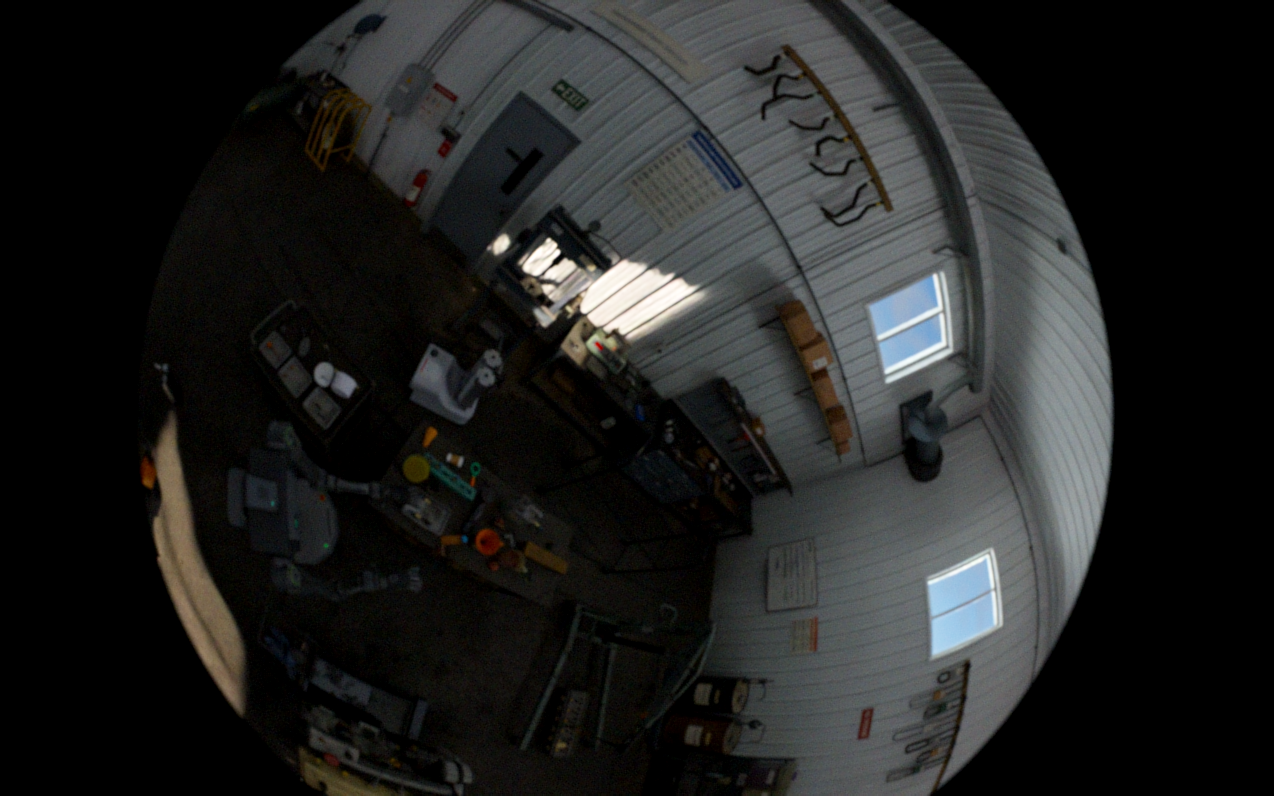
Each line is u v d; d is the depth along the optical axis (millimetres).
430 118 1708
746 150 1769
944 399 2324
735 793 1472
